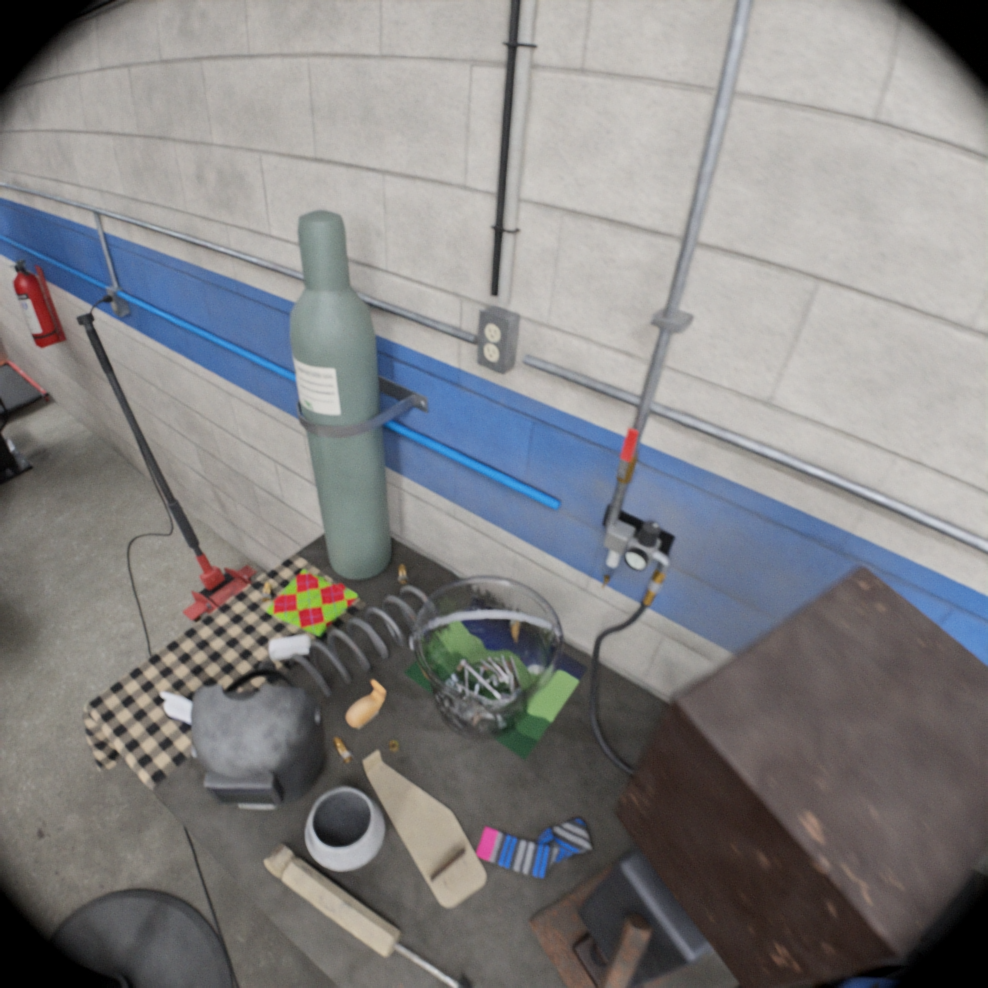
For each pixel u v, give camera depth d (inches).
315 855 37.38
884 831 12.53
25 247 96.73
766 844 13.77
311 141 43.52
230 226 55.67
